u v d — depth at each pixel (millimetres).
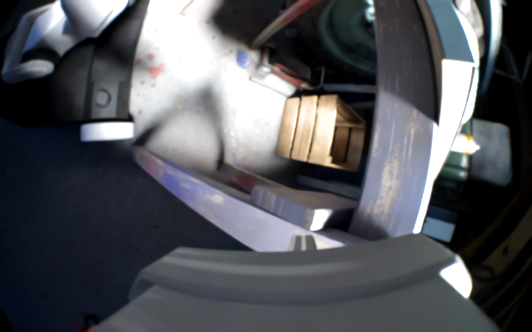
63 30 106
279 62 848
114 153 568
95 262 535
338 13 651
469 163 415
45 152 360
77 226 482
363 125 1048
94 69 330
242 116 902
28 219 297
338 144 1213
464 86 50
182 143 743
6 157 195
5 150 186
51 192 393
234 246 1024
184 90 698
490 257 547
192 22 626
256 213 193
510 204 635
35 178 332
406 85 134
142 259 691
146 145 647
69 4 62
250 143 963
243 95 880
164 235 752
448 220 2952
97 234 546
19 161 260
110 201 579
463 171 398
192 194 274
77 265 470
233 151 909
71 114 328
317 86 1028
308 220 145
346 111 950
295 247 88
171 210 760
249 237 196
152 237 716
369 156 167
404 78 135
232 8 716
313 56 1002
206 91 760
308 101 918
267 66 859
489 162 323
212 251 60
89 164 505
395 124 145
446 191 2802
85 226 508
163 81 633
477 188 2134
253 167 1005
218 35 720
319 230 152
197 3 507
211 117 802
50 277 346
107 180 563
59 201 422
